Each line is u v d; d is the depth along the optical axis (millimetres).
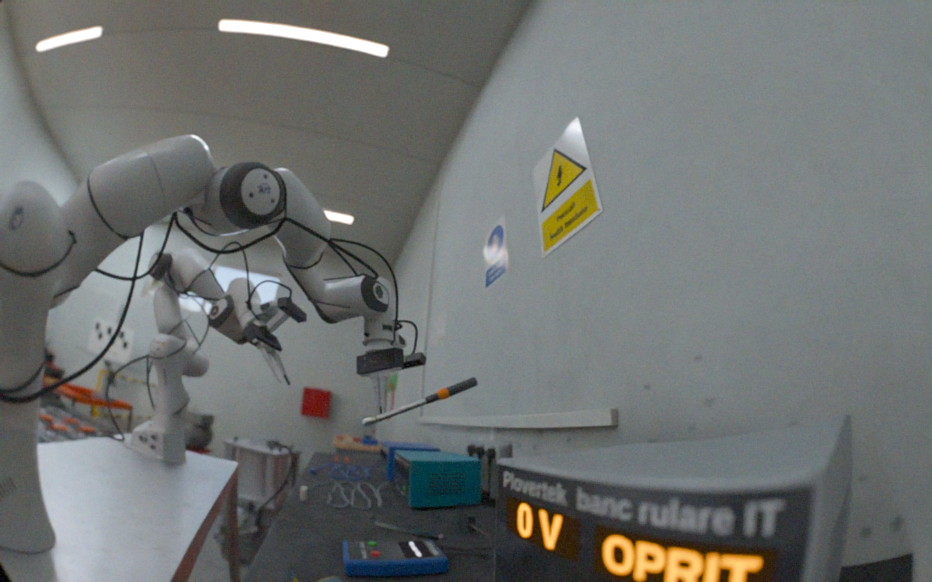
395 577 377
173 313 760
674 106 598
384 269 5243
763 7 327
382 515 714
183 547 227
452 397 1593
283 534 452
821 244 295
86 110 1506
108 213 205
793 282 337
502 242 1379
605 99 850
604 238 789
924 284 124
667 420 510
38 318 111
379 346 748
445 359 1814
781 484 95
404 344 838
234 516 738
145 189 247
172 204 300
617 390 649
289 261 589
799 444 143
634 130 724
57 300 163
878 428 157
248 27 1543
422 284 2806
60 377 1933
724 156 475
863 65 167
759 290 394
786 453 135
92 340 2298
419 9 1695
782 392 321
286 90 2195
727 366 425
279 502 1505
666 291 582
